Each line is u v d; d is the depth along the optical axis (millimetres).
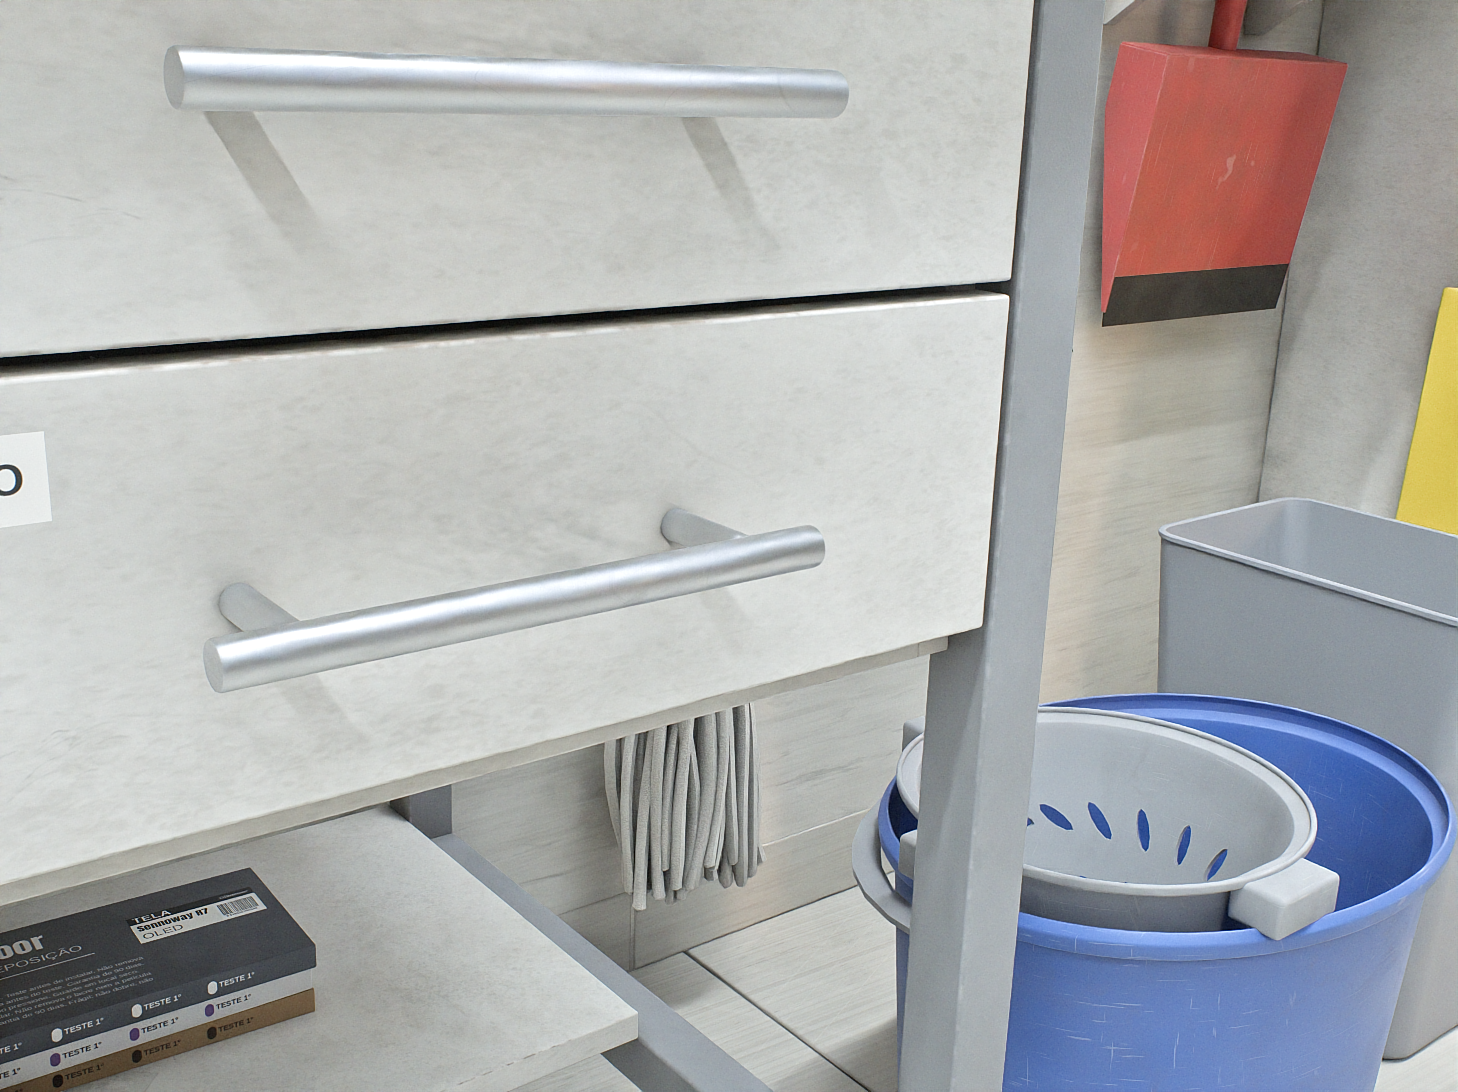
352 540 388
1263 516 1253
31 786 354
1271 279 1394
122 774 366
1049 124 502
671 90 361
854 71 449
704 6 413
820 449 477
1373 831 979
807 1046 1104
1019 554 546
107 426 344
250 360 361
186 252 346
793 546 421
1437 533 1187
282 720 388
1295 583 1077
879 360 483
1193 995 767
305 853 927
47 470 339
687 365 438
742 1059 1087
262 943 759
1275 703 1111
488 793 1065
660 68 360
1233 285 1362
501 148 386
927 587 523
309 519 379
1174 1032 774
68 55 321
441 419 395
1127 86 1217
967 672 560
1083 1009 773
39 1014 697
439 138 376
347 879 899
